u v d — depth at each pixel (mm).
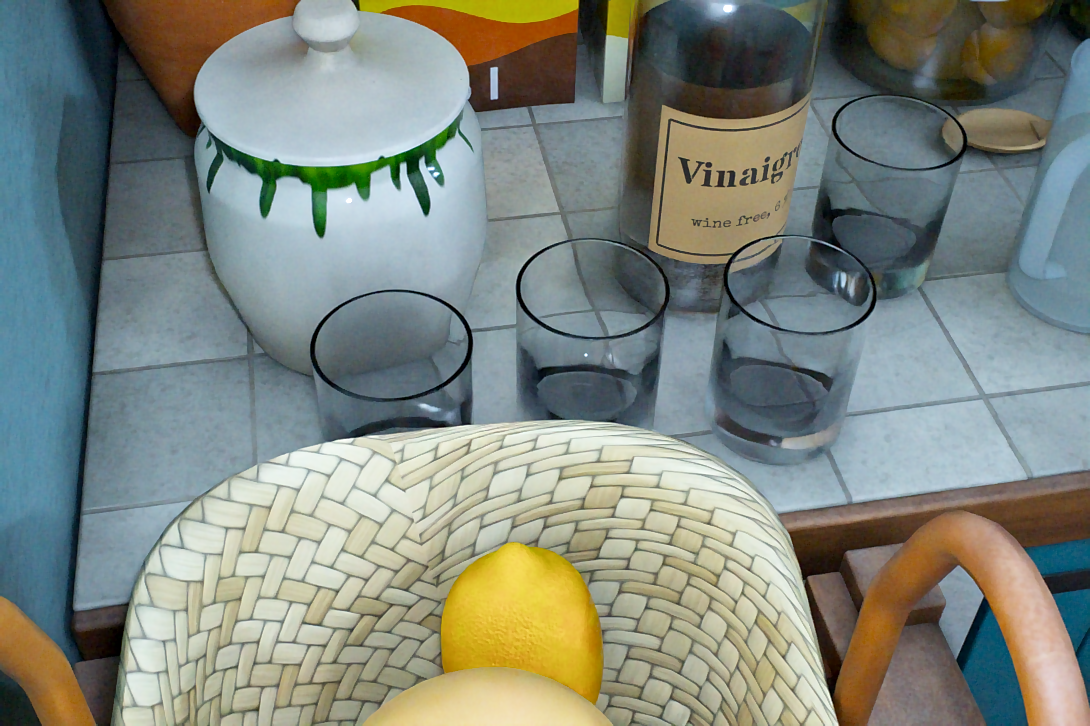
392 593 502
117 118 901
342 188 626
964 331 763
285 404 711
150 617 412
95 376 723
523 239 816
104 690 589
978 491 676
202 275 785
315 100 634
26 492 571
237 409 707
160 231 814
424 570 498
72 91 786
